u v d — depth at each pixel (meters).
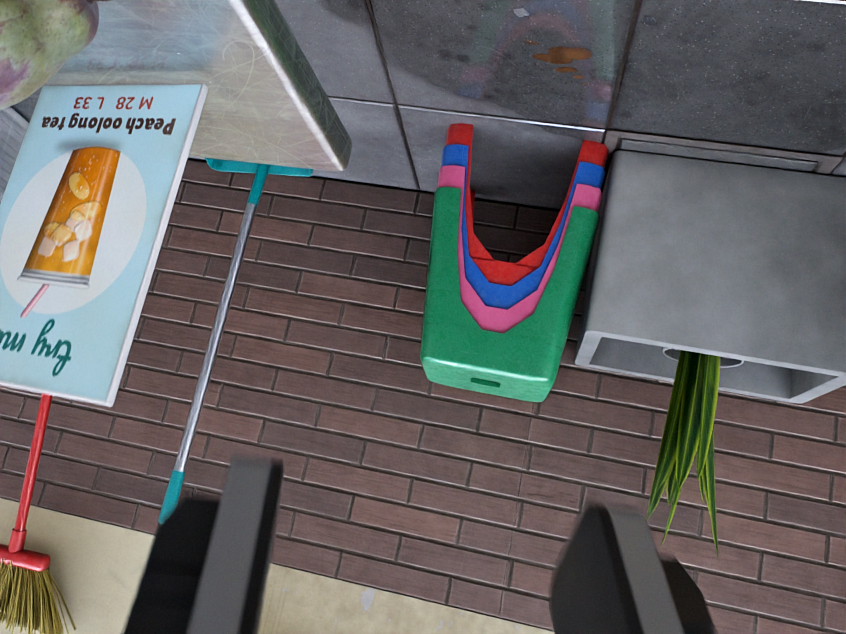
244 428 1.764
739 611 1.523
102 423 1.816
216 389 1.800
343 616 1.622
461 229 1.456
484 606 1.588
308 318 1.817
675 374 1.605
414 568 1.631
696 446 1.405
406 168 1.756
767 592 1.523
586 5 1.095
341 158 0.424
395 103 1.490
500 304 1.422
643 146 1.438
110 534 1.740
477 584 1.602
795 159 1.377
